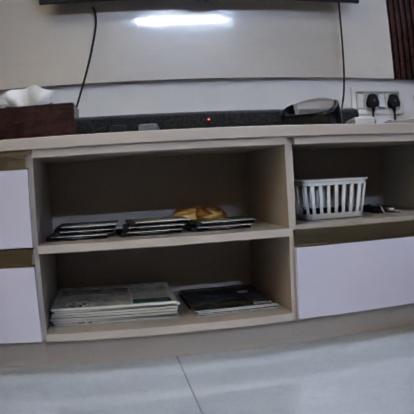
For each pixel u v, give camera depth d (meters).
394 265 1.395
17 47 1.603
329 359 1.254
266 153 1.508
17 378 1.203
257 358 1.304
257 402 1.036
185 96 1.721
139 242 1.281
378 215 1.482
